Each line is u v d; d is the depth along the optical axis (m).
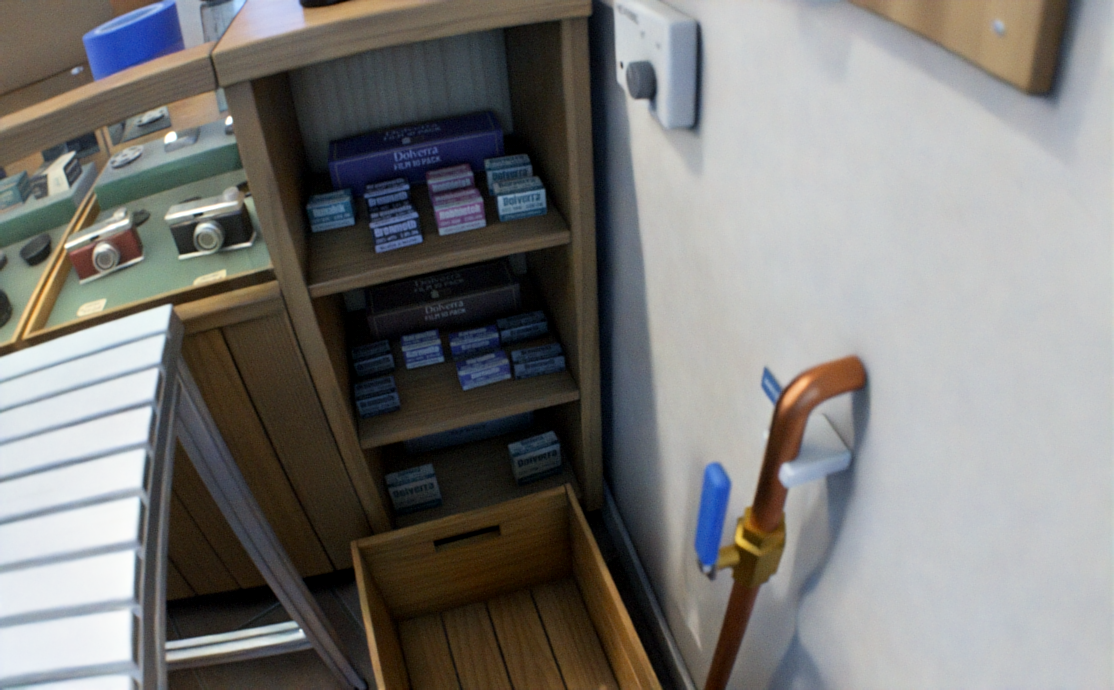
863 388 0.410
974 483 0.318
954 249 0.304
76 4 0.649
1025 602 0.283
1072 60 0.201
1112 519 0.224
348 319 1.178
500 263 1.167
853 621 0.466
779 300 0.494
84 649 0.319
